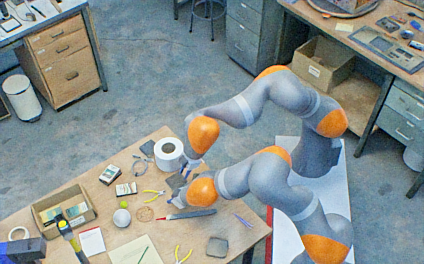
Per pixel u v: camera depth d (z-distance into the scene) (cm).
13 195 326.3
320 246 164.2
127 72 393.0
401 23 270.4
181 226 208.3
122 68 396.5
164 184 222.5
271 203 154.9
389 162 318.5
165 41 413.4
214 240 200.6
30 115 361.6
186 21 428.0
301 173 237.1
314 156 224.5
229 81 377.2
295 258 204.4
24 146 352.6
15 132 361.9
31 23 298.6
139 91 378.3
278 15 328.1
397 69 249.0
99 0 458.4
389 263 275.9
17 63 385.6
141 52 407.0
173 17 433.1
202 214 209.8
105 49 413.2
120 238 207.1
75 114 368.5
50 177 333.2
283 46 359.4
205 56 397.4
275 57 335.9
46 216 212.6
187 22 427.0
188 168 189.9
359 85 336.1
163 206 215.2
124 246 203.8
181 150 220.2
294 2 289.3
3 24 297.8
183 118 357.1
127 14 441.3
